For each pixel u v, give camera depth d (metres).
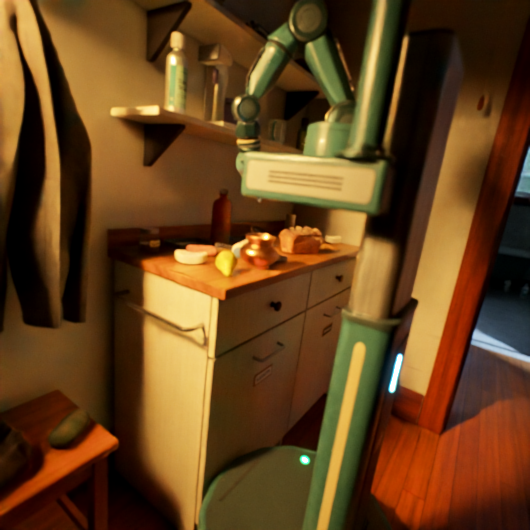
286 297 1.113
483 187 1.390
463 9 1.360
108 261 1.045
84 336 1.036
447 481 1.369
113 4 0.882
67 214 0.783
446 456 1.504
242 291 0.835
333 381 0.643
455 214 1.479
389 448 1.511
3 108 0.644
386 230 0.553
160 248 1.102
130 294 1.012
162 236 1.179
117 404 1.154
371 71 0.457
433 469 1.421
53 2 0.776
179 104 0.951
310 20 0.717
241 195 1.515
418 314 1.629
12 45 0.641
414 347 1.662
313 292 1.294
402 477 1.360
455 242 1.495
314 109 1.775
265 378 1.126
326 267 1.344
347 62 1.644
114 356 1.118
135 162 1.041
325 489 0.682
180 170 1.195
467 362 2.448
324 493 0.685
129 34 0.933
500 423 1.787
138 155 1.044
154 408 1.029
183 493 1.009
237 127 0.822
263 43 1.091
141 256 0.972
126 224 1.067
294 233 1.231
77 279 0.847
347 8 1.608
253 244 0.966
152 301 0.955
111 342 1.123
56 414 0.876
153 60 0.986
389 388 0.655
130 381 1.084
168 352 0.948
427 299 1.596
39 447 0.771
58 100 0.709
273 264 1.069
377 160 0.469
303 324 1.287
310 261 1.179
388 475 1.362
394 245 0.550
